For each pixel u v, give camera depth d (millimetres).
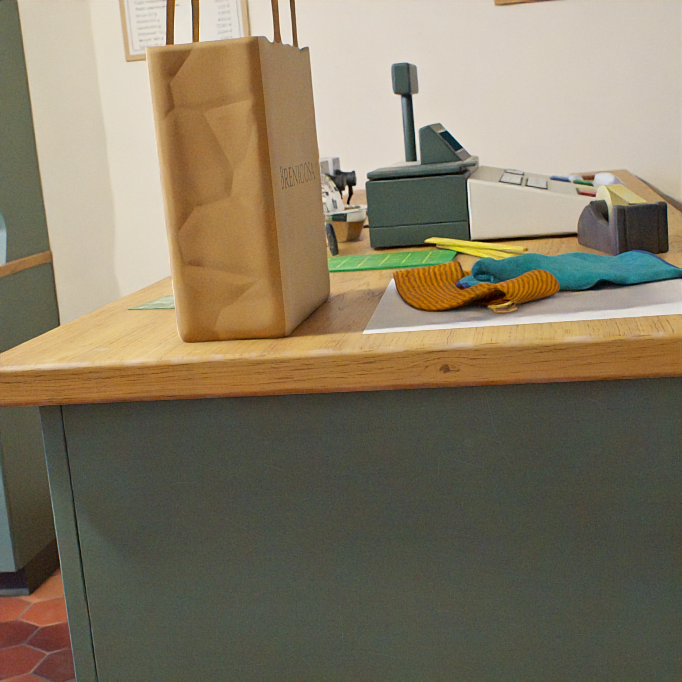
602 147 2842
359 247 1590
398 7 2857
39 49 3026
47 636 2672
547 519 913
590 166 2855
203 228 954
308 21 2899
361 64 2898
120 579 985
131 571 982
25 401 946
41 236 3075
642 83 2798
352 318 1026
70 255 3122
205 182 947
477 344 877
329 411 926
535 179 1607
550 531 915
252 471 947
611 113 2823
